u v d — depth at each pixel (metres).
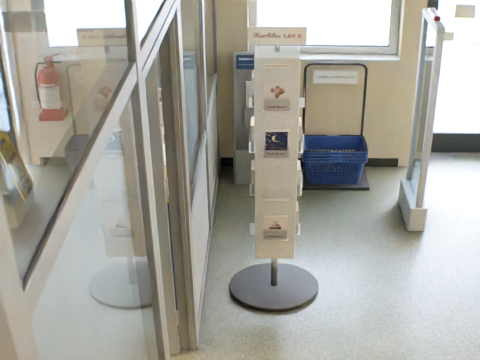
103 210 1.888
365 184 5.512
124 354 2.154
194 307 3.767
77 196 1.424
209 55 5.317
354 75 5.352
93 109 1.736
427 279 4.480
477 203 5.301
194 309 3.774
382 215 5.166
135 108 2.122
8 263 1.017
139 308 2.439
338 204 5.308
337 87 5.492
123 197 2.174
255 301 4.262
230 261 4.678
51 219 1.291
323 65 5.401
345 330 4.062
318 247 4.813
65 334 1.511
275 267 4.321
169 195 3.410
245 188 5.529
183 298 3.737
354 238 4.905
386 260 4.671
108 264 1.949
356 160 5.362
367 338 3.998
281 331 4.062
